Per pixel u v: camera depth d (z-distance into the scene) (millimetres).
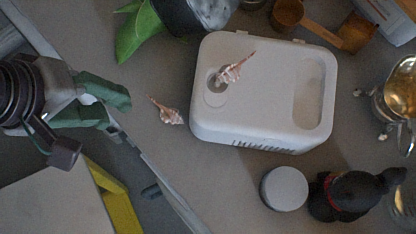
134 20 704
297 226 691
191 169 702
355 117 735
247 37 642
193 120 624
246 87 624
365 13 766
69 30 743
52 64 477
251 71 630
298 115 636
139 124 714
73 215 819
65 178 833
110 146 1612
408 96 716
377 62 759
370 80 751
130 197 1576
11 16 1015
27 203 820
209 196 694
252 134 615
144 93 726
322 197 664
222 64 630
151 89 728
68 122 562
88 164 868
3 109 449
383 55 762
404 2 664
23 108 454
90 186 832
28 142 1600
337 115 734
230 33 643
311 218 695
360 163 719
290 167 659
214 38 638
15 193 823
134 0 680
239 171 705
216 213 689
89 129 1622
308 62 655
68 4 753
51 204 822
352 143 725
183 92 729
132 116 716
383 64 759
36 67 474
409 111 713
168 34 751
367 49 763
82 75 505
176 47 746
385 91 725
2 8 1042
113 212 1416
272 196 648
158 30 689
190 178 699
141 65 736
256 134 614
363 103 741
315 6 776
